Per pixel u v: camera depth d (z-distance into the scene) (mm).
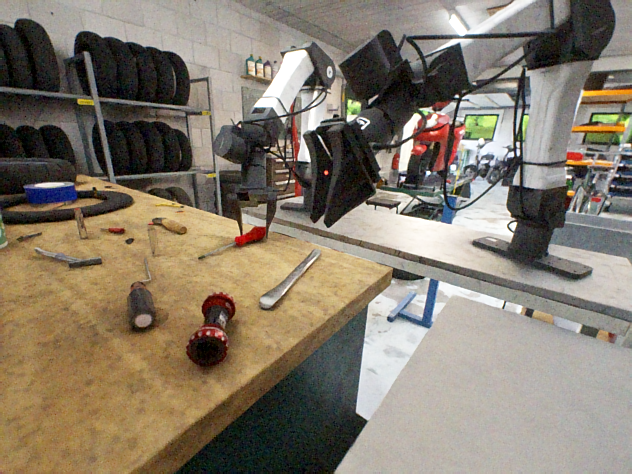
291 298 464
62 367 314
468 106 9272
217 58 3269
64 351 337
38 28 1858
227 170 3567
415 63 418
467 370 331
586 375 330
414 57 5193
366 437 253
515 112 520
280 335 377
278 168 3709
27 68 1846
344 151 362
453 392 301
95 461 227
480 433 260
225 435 346
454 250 626
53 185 1001
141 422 258
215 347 338
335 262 603
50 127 2077
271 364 333
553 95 467
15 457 228
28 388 288
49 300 434
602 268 561
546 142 493
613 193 5215
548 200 523
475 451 244
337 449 678
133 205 996
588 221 1521
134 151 2408
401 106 391
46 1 2147
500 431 262
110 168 2306
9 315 397
